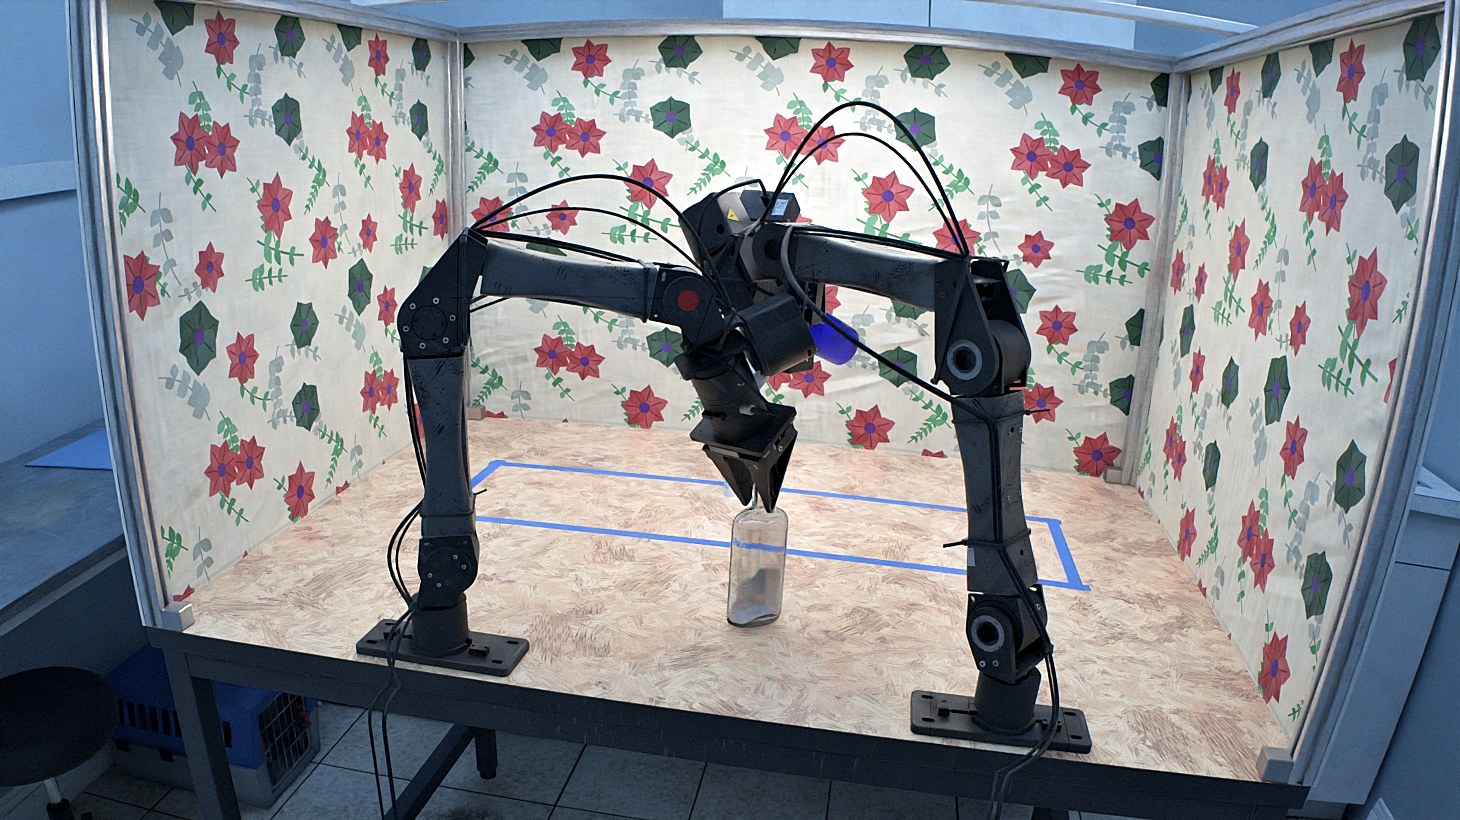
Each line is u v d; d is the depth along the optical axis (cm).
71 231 201.7
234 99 117.4
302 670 114.6
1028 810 228.9
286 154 131.6
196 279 118.1
